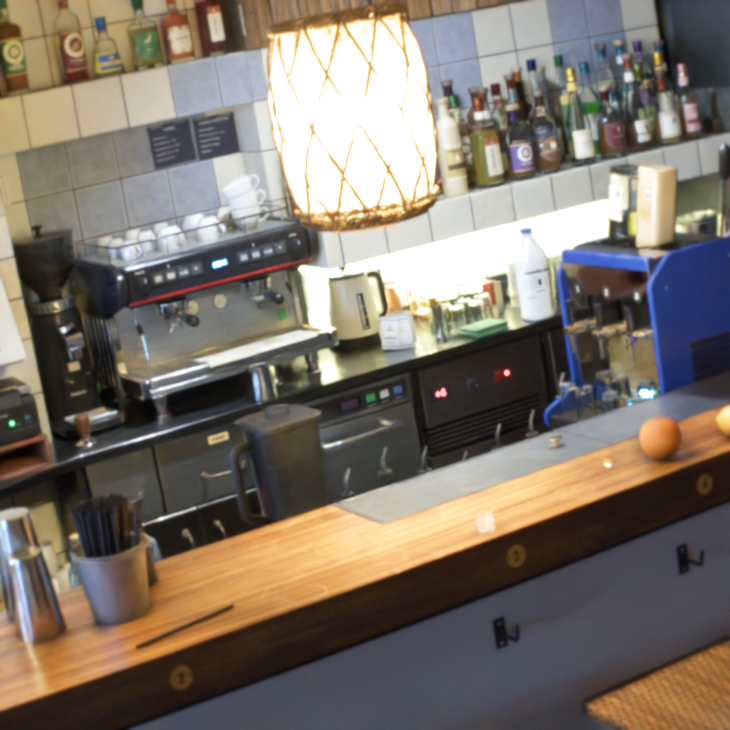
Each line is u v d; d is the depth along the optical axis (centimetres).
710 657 280.8
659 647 303.3
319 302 514.9
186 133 486.7
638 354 347.6
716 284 344.9
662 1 551.5
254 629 251.2
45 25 461.8
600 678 297.2
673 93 531.5
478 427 486.8
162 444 438.2
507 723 288.1
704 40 538.0
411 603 264.5
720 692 267.5
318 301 514.7
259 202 467.9
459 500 293.1
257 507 454.1
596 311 351.2
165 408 449.4
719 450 294.5
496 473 305.2
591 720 297.4
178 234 450.6
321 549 279.8
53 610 258.9
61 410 453.5
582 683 295.3
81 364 453.3
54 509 448.7
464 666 282.1
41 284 447.8
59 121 452.0
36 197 466.8
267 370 450.0
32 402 416.7
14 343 422.0
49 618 258.3
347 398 463.5
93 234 476.5
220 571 277.3
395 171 267.6
